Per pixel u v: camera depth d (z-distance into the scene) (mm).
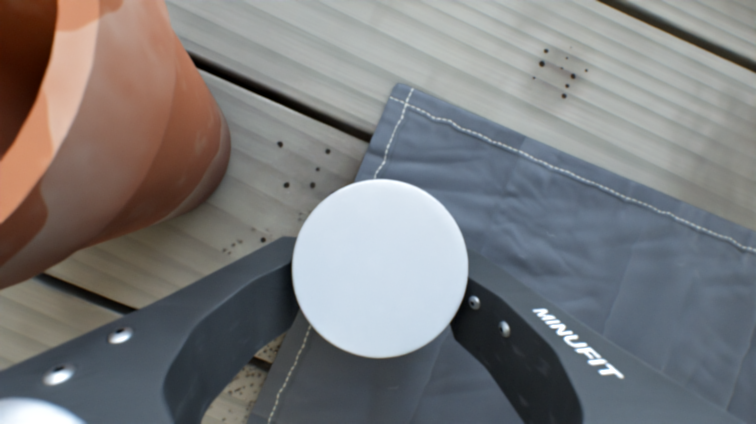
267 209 142
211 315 70
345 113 147
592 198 151
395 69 149
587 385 57
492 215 147
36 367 53
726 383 150
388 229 92
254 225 141
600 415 51
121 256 137
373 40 149
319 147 144
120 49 53
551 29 155
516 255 147
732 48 160
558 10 156
